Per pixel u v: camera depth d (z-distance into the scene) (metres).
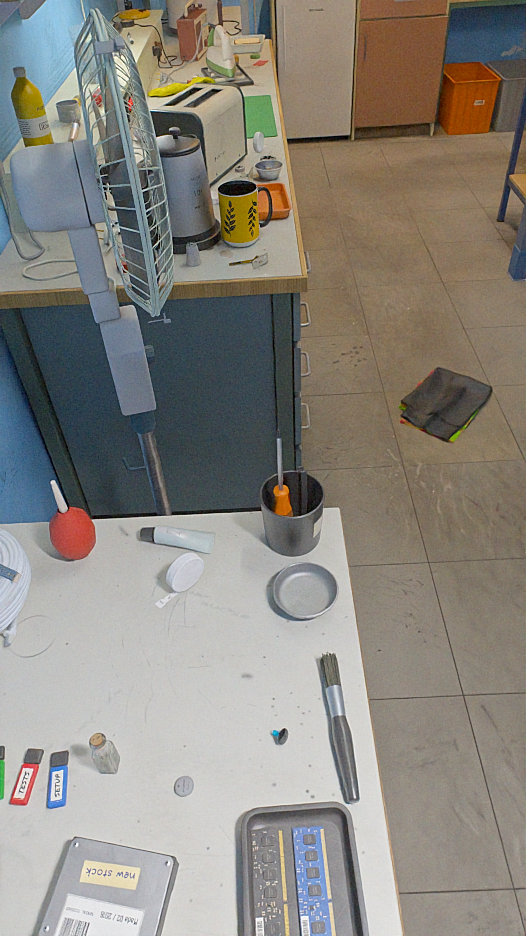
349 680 0.732
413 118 4.381
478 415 2.308
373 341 2.680
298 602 0.802
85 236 0.959
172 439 1.709
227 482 1.827
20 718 0.719
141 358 1.106
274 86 2.403
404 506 2.011
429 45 4.087
